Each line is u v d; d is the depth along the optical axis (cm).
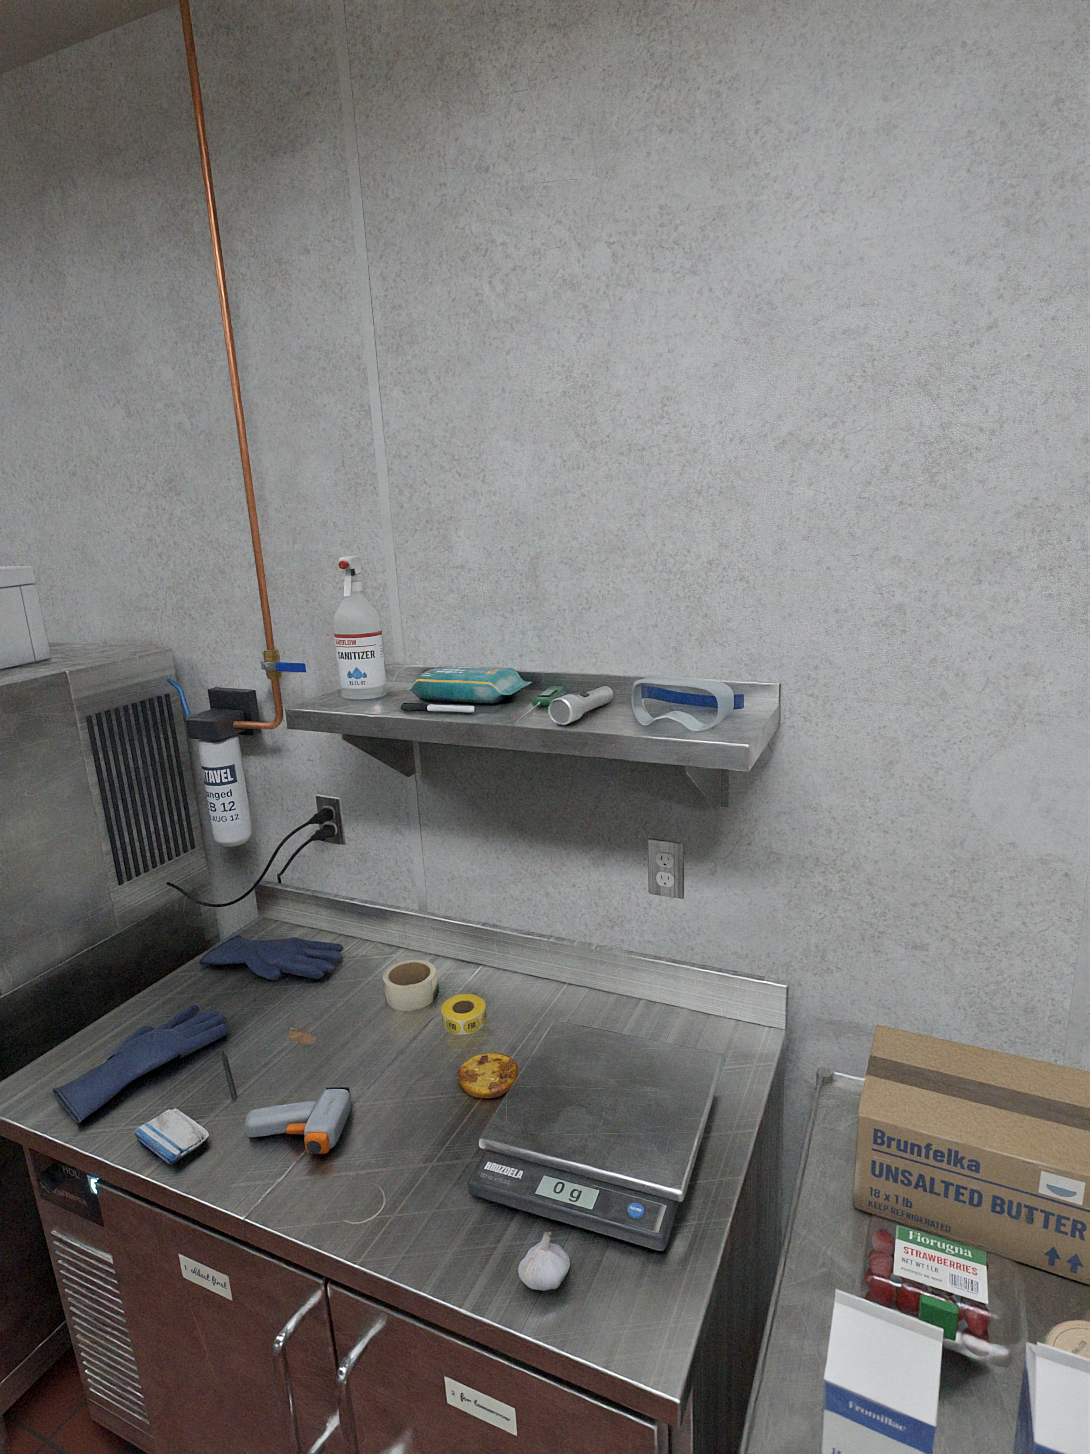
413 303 147.6
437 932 176.1
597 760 155.4
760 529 132.6
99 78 163.3
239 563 179.7
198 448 176.4
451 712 142.7
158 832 188.4
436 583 160.3
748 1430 89.3
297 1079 141.3
